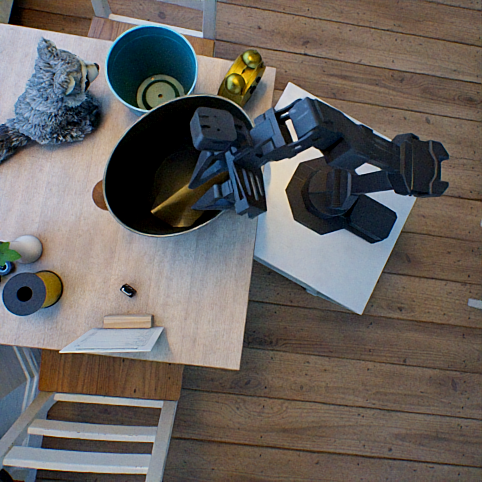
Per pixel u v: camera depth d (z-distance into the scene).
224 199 0.605
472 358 1.739
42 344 0.903
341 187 1.003
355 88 1.853
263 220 1.143
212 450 1.602
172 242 0.956
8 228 0.929
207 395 1.626
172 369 1.198
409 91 1.874
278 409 1.643
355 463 1.642
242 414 1.628
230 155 0.557
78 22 1.781
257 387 1.647
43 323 0.909
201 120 0.493
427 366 1.719
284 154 0.536
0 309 0.905
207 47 1.337
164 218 0.863
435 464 1.670
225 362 0.932
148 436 1.038
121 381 1.182
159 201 0.875
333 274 1.140
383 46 1.892
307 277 1.133
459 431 1.694
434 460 1.670
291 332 1.687
